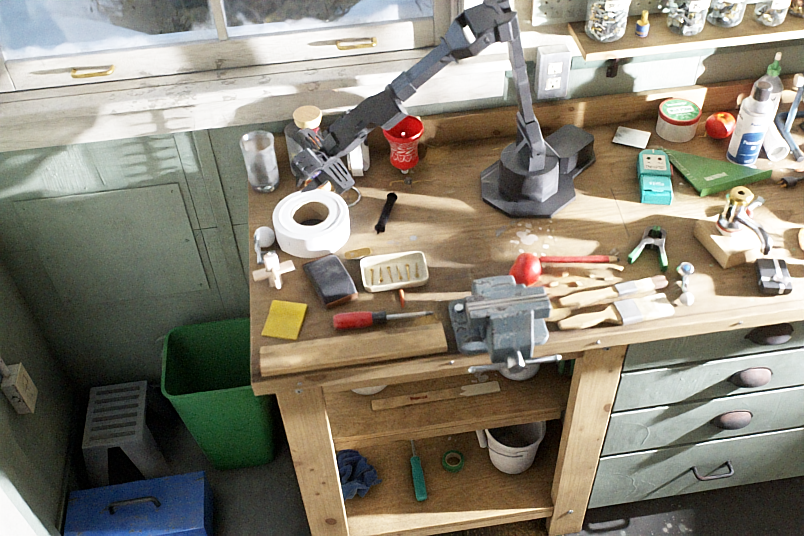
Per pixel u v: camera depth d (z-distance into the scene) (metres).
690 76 1.932
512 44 1.526
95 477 2.269
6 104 1.712
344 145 1.596
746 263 1.638
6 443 1.912
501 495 2.122
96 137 1.793
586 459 1.943
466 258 1.672
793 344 1.727
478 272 1.644
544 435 2.242
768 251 1.552
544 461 2.187
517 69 1.567
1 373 1.918
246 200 2.001
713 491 2.288
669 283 1.608
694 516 2.238
